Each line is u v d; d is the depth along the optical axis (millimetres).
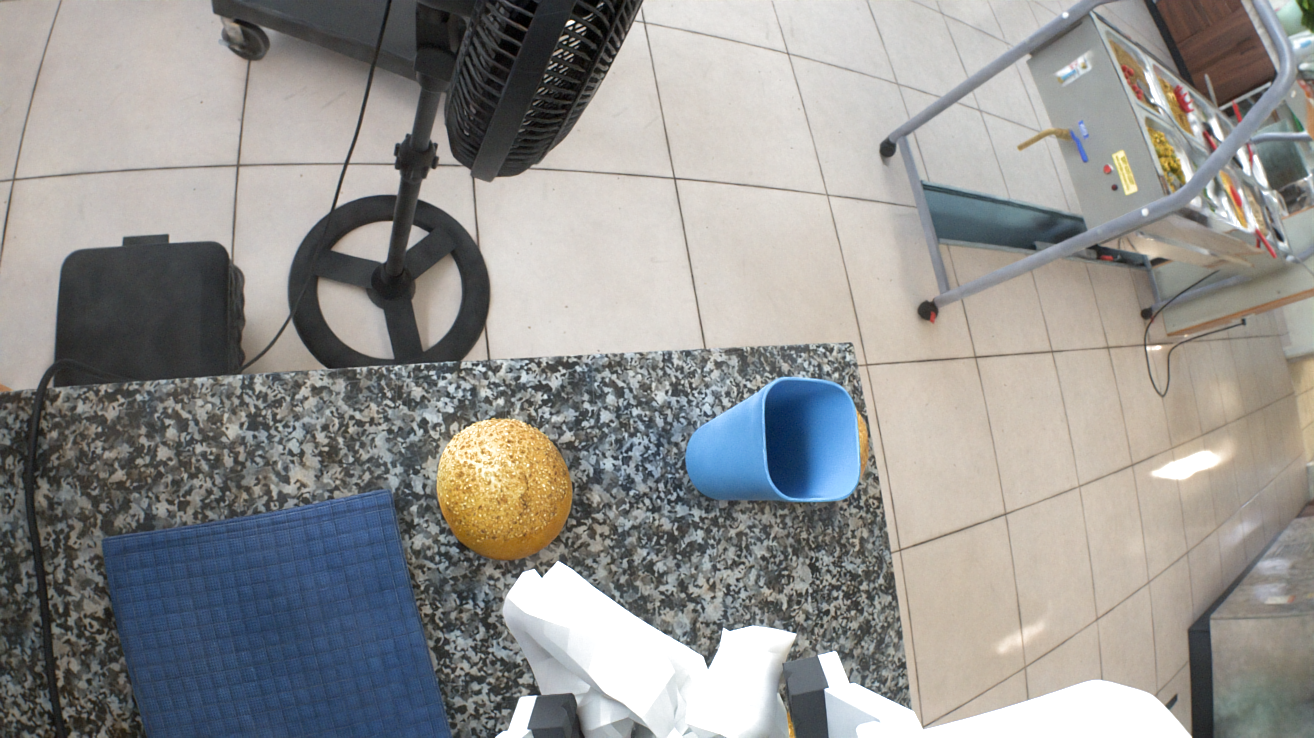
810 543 437
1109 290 2607
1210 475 2822
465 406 360
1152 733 90
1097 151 1397
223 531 283
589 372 396
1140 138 1273
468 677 326
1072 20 1351
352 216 1255
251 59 1230
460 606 334
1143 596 2264
